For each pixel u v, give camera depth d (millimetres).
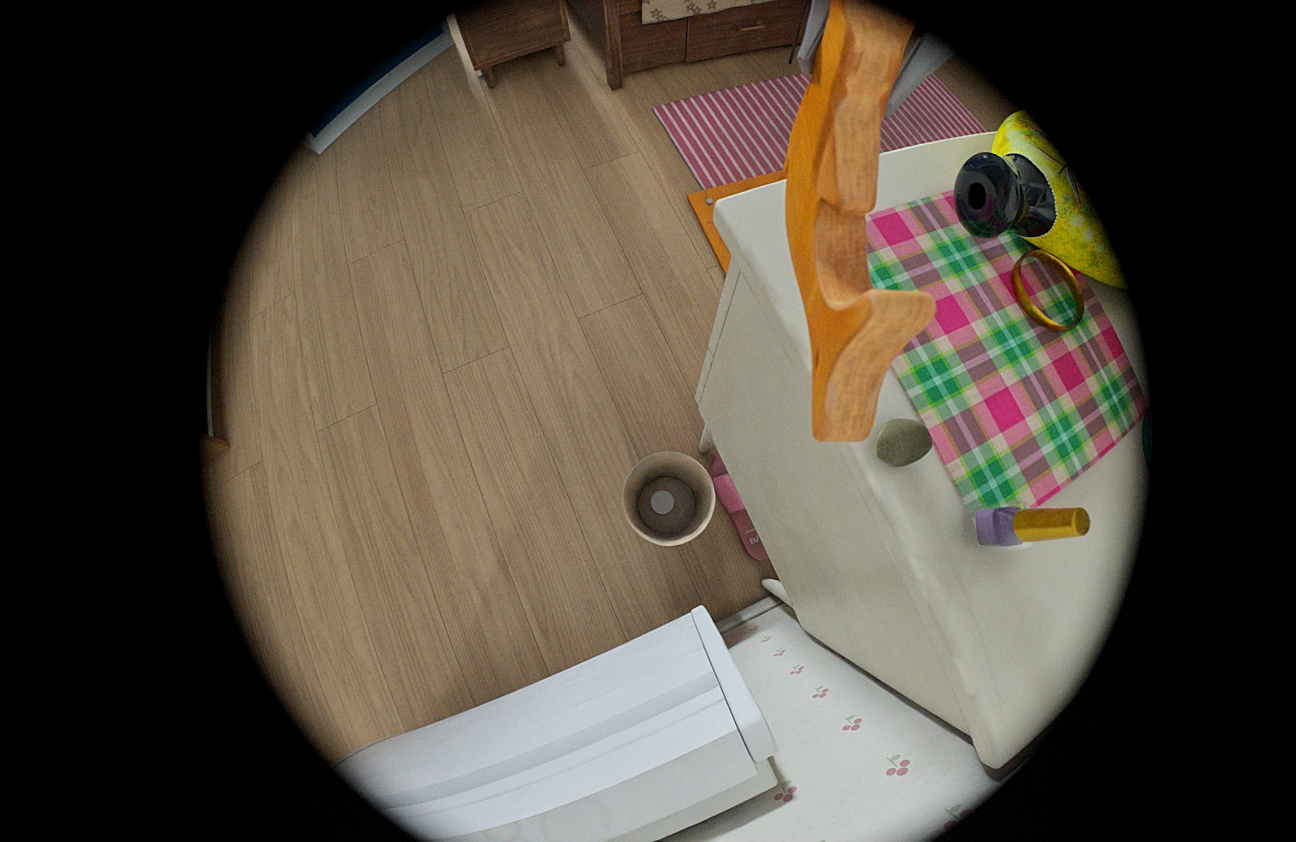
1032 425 261
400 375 1034
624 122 1247
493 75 1293
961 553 243
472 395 1028
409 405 1017
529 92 1272
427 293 1089
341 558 926
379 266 1105
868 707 389
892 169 309
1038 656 230
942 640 237
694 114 1256
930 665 292
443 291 1091
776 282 280
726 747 311
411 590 919
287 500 949
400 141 1215
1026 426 261
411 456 989
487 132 1226
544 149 1212
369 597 910
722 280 1125
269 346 1041
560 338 1071
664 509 975
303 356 1037
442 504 966
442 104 1257
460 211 1152
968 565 242
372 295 1083
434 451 994
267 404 1003
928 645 285
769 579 905
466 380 1037
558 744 387
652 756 320
